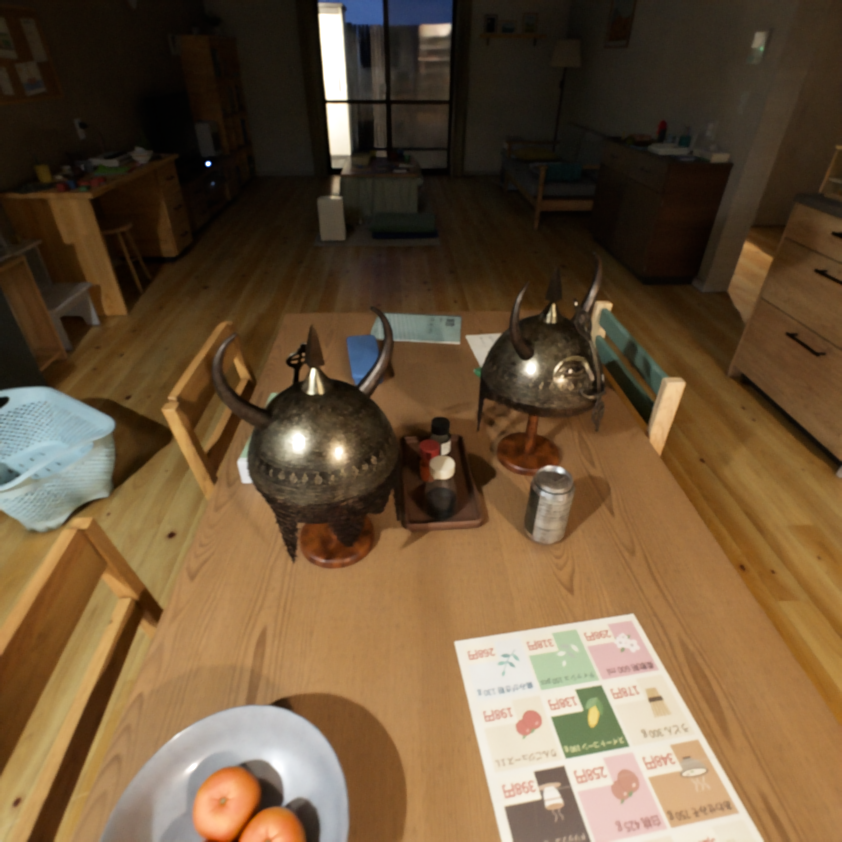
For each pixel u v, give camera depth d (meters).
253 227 4.887
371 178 4.978
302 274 3.842
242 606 0.729
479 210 5.474
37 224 2.893
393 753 0.576
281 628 0.701
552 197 4.837
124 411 2.355
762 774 0.561
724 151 3.331
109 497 1.896
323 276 3.811
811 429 2.112
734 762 0.571
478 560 0.798
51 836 0.611
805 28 2.752
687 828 0.521
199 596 0.742
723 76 3.326
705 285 3.562
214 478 1.129
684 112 3.778
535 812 0.531
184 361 2.741
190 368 1.122
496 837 0.515
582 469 0.975
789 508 1.868
